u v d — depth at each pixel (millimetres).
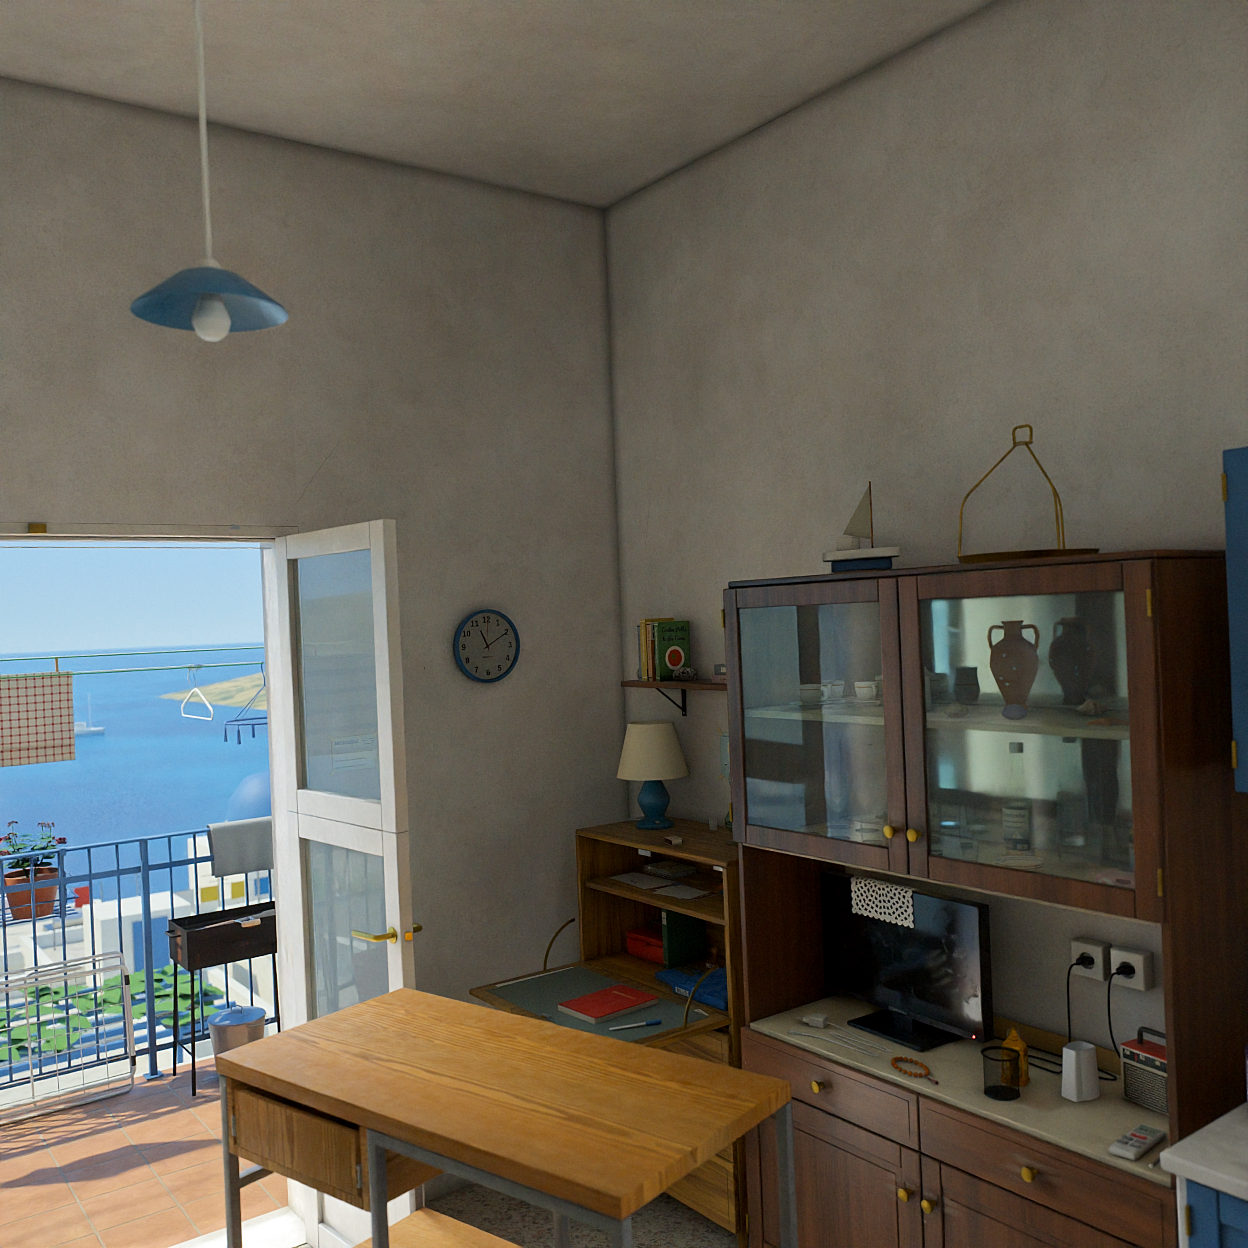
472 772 3813
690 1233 3416
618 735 4174
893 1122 2695
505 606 3901
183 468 3277
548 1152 1836
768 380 3539
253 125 3374
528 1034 2367
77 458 3112
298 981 3409
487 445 3872
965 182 2941
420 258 3737
